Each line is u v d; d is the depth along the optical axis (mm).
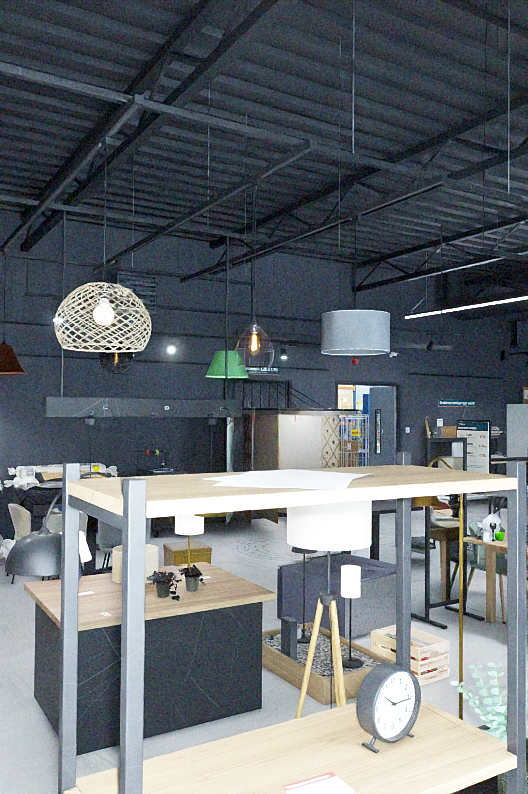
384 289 13120
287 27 4999
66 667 1158
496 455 14233
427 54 5318
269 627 5760
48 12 4737
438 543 6008
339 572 5734
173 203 9078
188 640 3936
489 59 5317
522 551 1295
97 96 2563
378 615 5648
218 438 11214
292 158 3086
